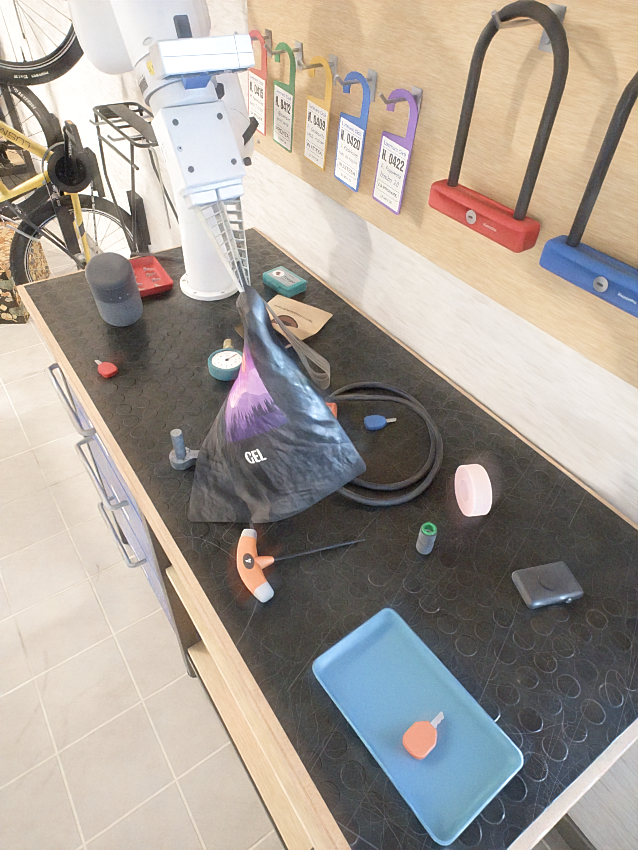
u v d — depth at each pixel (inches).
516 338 33.97
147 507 30.94
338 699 23.86
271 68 43.69
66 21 80.84
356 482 32.13
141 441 34.30
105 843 49.25
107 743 54.60
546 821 21.39
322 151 40.17
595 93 24.80
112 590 65.85
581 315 29.26
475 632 26.35
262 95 43.89
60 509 73.79
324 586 27.75
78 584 66.27
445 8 29.35
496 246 32.10
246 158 41.55
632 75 23.39
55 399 88.72
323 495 30.20
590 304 28.61
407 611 26.97
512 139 28.85
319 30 37.71
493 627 26.56
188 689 58.28
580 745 23.15
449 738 23.01
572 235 25.82
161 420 35.65
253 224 56.71
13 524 71.93
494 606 27.32
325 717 23.50
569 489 32.75
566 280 26.59
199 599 27.17
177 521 30.20
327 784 21.82
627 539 30.41
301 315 43.87
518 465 33.95
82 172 75.98
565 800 21.89
